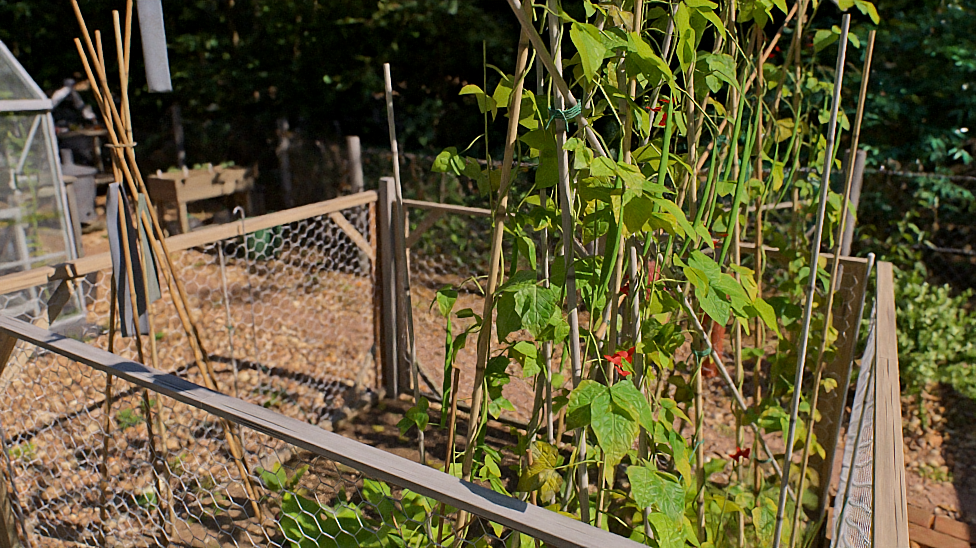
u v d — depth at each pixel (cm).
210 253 569.6
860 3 181.4
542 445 95.8
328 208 267.1
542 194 109.5
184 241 211.6
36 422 297.9
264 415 106.7
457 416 305.7
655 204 97.7
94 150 816.7
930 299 300.6
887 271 189.2
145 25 156.6
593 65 74.0
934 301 317.2
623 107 99.8
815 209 192.5
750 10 167.0
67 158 626.6
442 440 285.0
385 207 292.3
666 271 110.7
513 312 84.7
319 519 162.7
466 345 386.5
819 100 445.3
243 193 658.9
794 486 222.2
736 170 145.1
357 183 494.5
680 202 155.0
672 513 86.2
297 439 100.4
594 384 82.4
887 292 171.1
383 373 320.3
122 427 294.4
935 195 435.2
